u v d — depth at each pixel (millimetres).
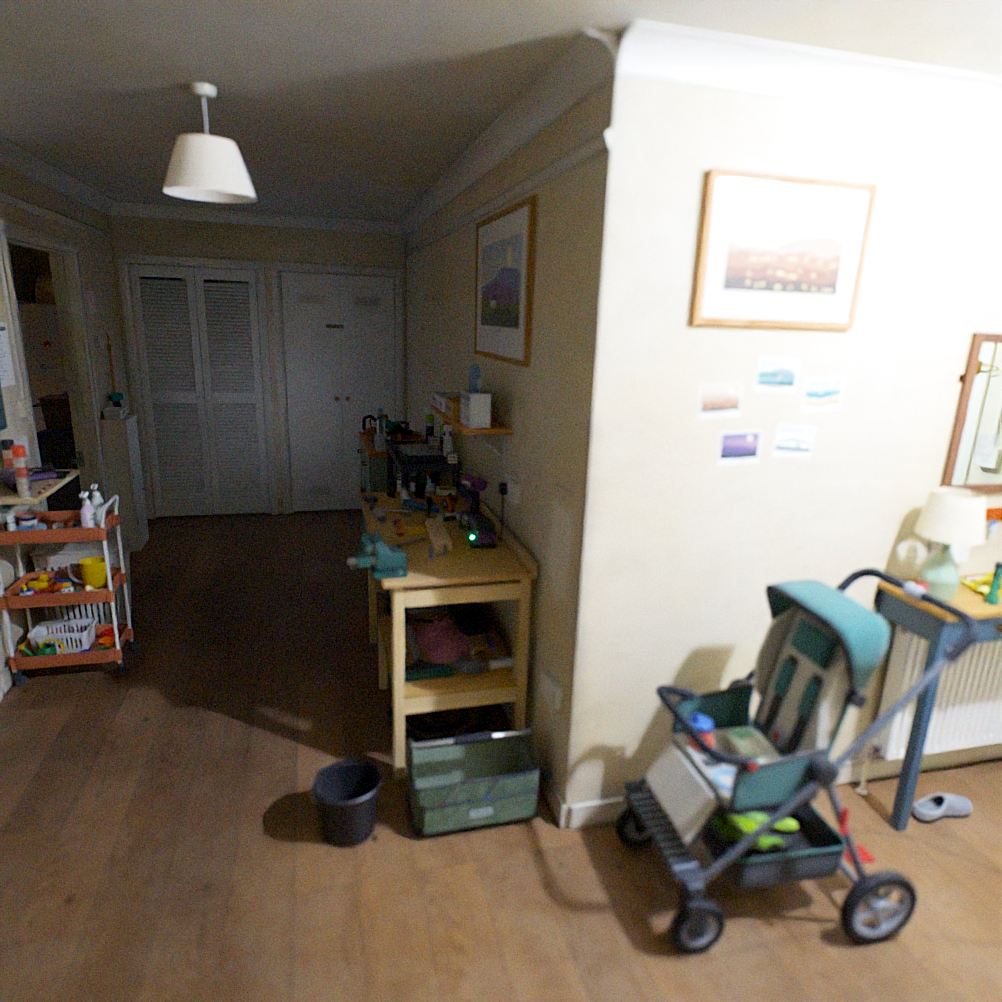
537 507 2572
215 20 1772
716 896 2155
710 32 1734
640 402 2057
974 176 2149
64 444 4656
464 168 3349
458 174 3492
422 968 1884
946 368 2317
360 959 1904
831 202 2026
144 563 4739
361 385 5884
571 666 2285
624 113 1821
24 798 2474
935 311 2245
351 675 3378
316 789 2298
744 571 2324
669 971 1902
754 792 1877
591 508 2108
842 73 1916
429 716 3057
